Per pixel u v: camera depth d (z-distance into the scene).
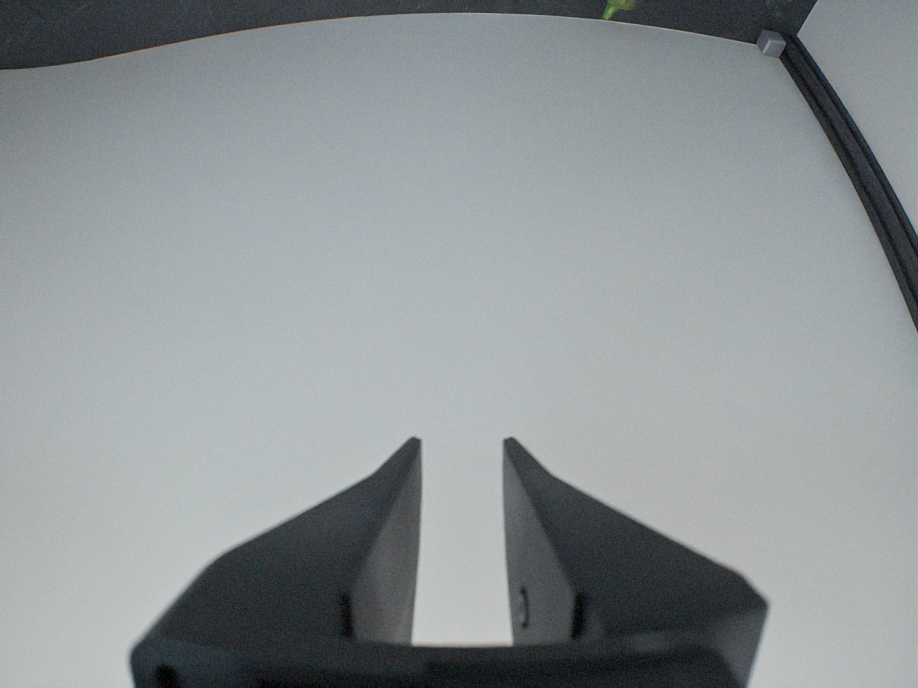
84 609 0.195
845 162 0.334
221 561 0.060
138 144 0.316
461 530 0.226
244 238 0.284
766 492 0.235
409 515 0.101
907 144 0.290
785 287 0.286
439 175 0.306
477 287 0.276
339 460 0.236
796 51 0.370
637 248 0.291
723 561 0.221
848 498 0.233
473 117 0.328
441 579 0.216
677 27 0.392
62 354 0.249
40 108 0.336
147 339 0.256
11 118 0.331
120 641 0.191
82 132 0.323
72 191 0.298
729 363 0.264
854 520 0.227
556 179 0.309
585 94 0.344
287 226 0.288
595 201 0.303
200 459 0.232
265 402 0.246
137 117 0.328
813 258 0.297
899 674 0.196
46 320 0.257
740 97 0.360
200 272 0.274
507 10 0.382
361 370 0.255
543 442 0.243
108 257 0.277
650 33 0.387
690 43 0.387
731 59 0.383
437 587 0.215
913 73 0.280
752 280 0.286
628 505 0.232
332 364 0.255
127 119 0.327
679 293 0.280
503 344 0.263
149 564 0.208
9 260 0.274
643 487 0.236
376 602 0.070
